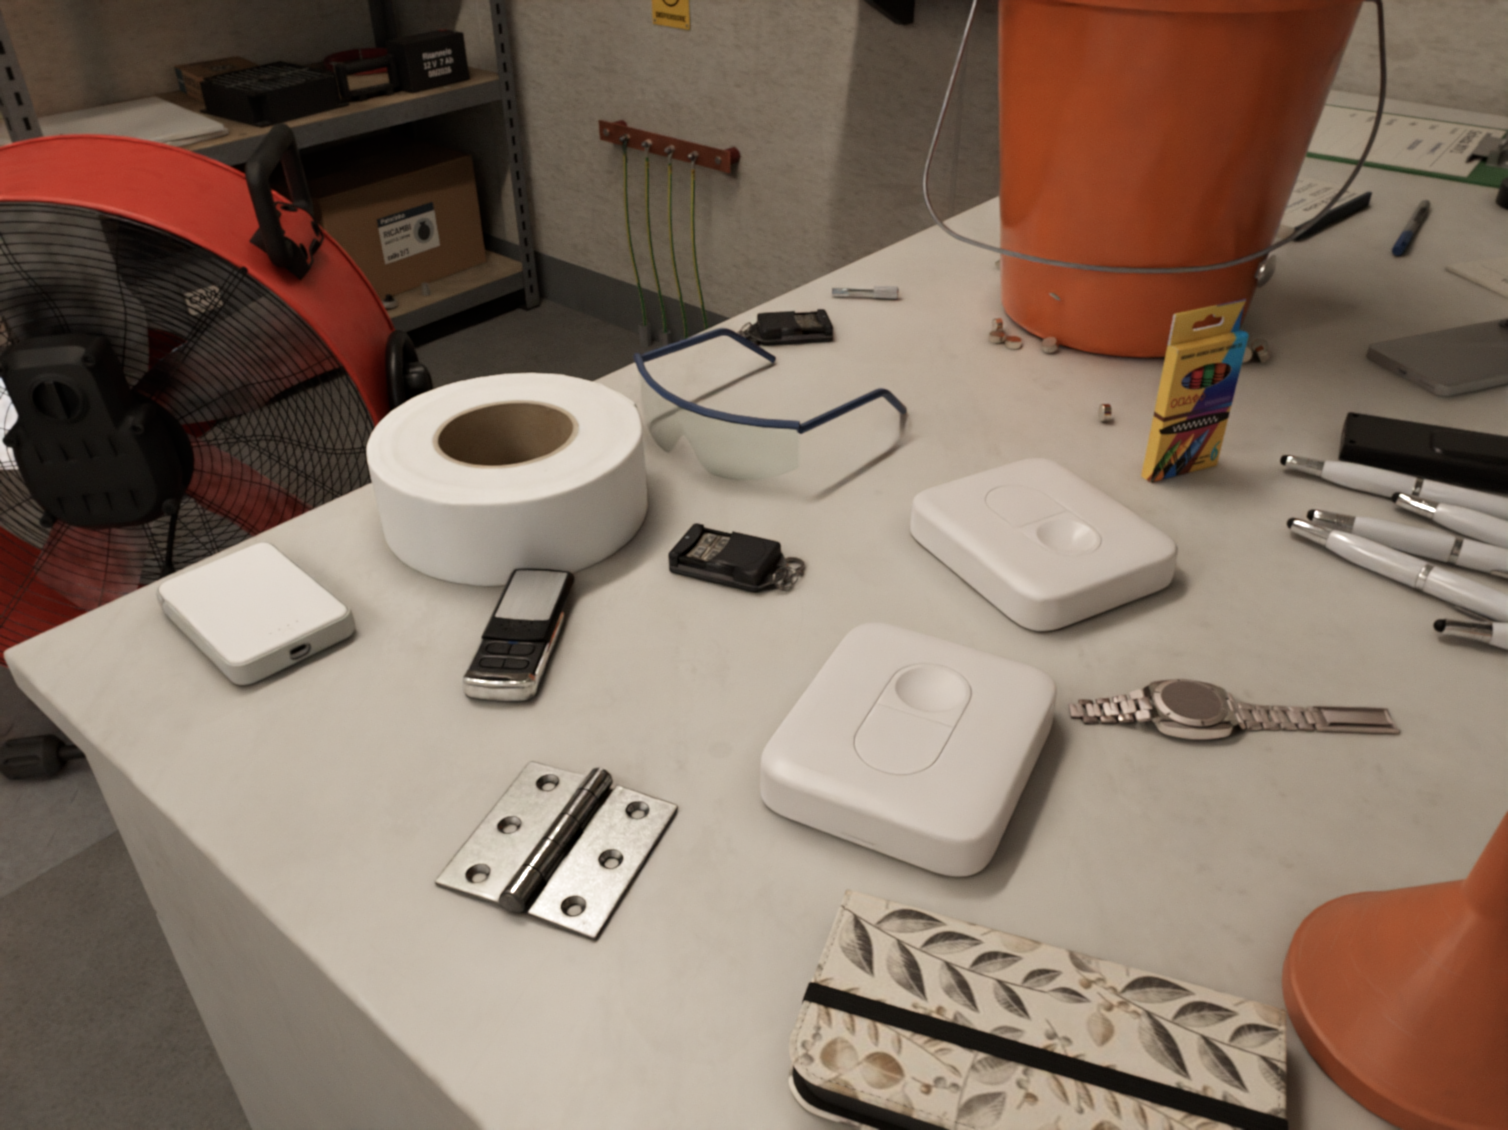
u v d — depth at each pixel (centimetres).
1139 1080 39.2
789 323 91.5
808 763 50.8
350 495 73.8
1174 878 48.7
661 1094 41.1
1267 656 60.2
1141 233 82.1
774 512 71.8
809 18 206.7
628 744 55.4
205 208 131.2
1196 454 74.5
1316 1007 42.0
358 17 274.1
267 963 56.4
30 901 141.6
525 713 57.2
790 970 45.2
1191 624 62.4
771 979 44.9
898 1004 41.7
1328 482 74.1
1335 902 45.9
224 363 144.1
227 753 55.1
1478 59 145.9
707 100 230.0
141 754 55.1
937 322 94.6
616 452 67.0
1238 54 74.0
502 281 276.6
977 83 191.1
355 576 66.7
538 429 73.2
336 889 48.6
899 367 88.0
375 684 59.1
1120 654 60.5
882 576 66.2
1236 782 53.1
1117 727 56.0
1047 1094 38.9
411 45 241.1
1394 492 71.8
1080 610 62.0
